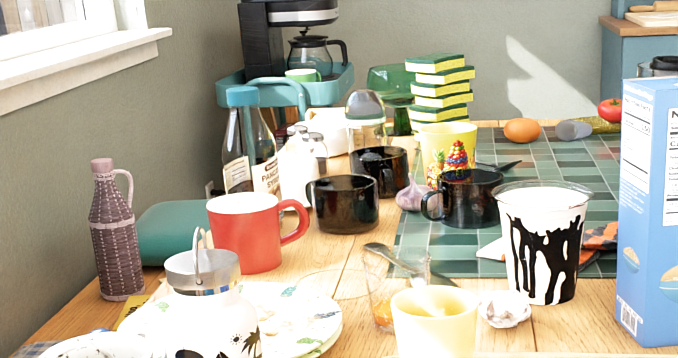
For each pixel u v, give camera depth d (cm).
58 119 164.7
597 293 91.4
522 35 310.1
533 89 316.4
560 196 88.7
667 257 75.9
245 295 90.5
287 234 105.9
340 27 317.5
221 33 274.2
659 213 74.4
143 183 206.1
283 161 129.4
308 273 101.3
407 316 69.5
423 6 311.0
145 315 86.1
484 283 95.6
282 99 231.9
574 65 311.5
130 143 199.0
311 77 234.5
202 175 251.1
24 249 151.0
